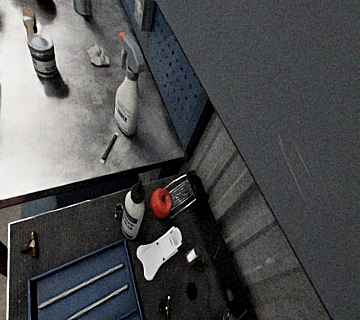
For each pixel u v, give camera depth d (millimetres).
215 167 599
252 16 95
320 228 80
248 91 103
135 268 450
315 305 370
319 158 77
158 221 529
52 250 408
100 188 1243
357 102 64
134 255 463
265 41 91
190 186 562
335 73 69
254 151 104
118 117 613
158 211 497
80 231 445
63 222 441
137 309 408
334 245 76
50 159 503
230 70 112
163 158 648
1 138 483
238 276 536
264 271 480
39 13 785
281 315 437
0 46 626
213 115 585
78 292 386
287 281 433
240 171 517
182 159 697
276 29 85
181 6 147
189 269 495
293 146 85
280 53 85
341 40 66
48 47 591
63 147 533
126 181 1338
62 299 372
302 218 86
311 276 86
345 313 76
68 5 893
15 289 357
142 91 782
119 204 472
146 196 553
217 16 115
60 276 388
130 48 471
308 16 74
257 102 99
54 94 611
